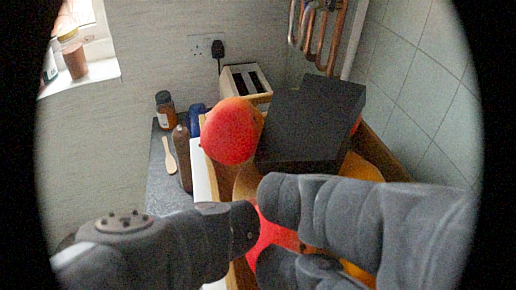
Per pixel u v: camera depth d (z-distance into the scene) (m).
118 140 0.831
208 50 0.760
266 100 0.355
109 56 0.786
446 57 0.294
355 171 0.216
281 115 0.264
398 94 0.403
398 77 0.397
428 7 0.307
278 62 0.894
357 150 0.361
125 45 0.657
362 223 0.055
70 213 0.932
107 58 0.782
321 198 0.073
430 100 0.337
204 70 0.805
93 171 0.862
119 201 1.006
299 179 0.086
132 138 0.850
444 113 0.314
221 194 0.286
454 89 0.290
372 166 0.214
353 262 0.061
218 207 0.094
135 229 0.052
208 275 0.079
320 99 0.248
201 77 0.816
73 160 0.797
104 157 0.847
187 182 0.593
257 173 0.275
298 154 0.228
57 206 0.879
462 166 0.291
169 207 0.579
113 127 0.793
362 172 0.210
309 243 0.079
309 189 0.080
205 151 0.257
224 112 0.236
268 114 0.274
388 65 0.416
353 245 0.058
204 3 0.677
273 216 0.094
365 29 0.460
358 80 0.509
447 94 0.304
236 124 0.233
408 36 0.359
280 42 0.847
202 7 0.682
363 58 0.482
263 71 0.893
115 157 0.868
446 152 0.318
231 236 0.093
